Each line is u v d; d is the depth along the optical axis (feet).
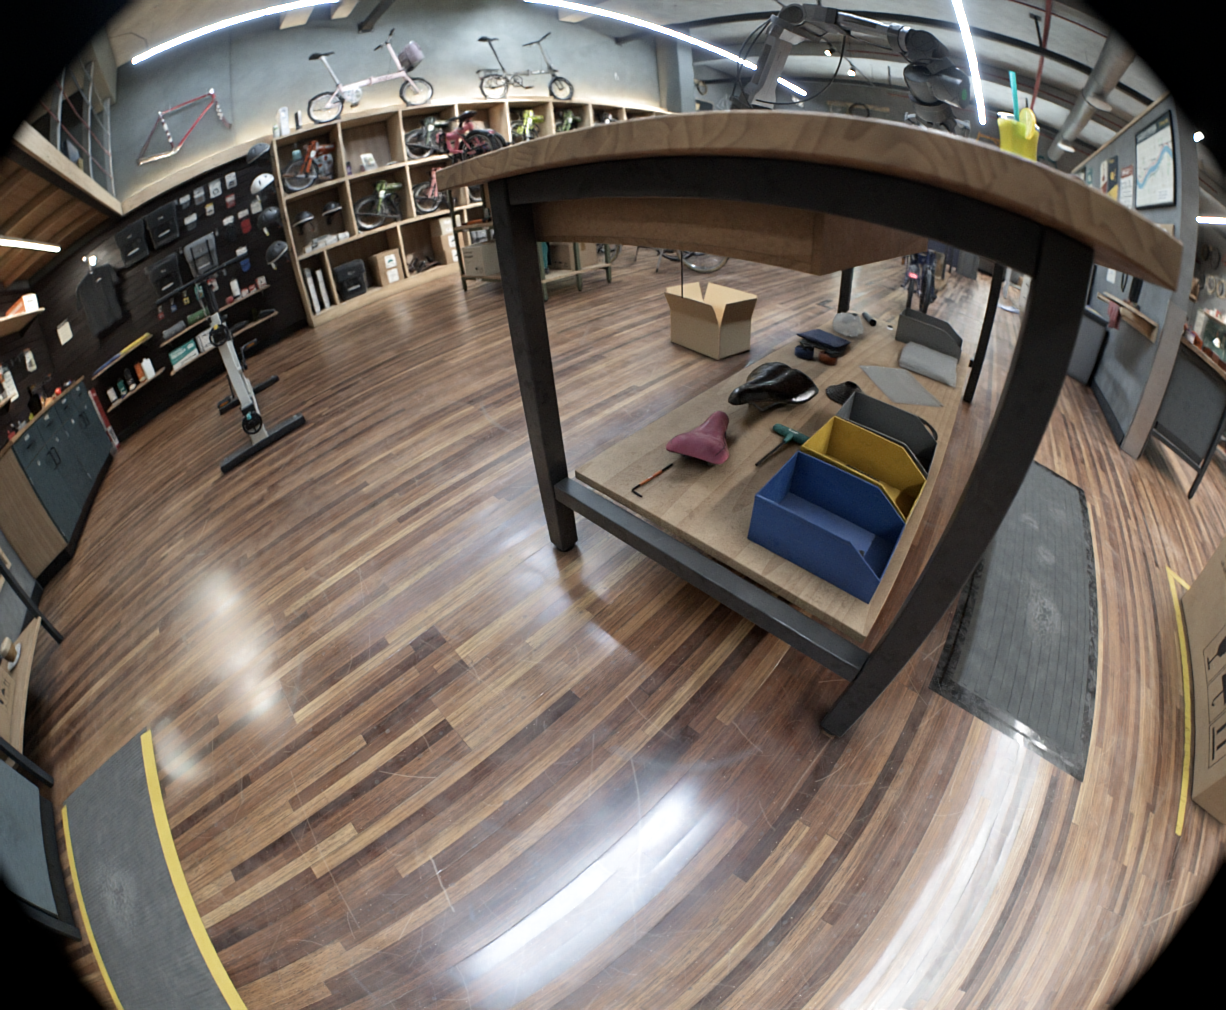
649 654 2.852
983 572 2.971
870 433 2.687
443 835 1.973
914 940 1.164
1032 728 1.876
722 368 5.989
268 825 1.833
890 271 13.496
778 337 6.949
